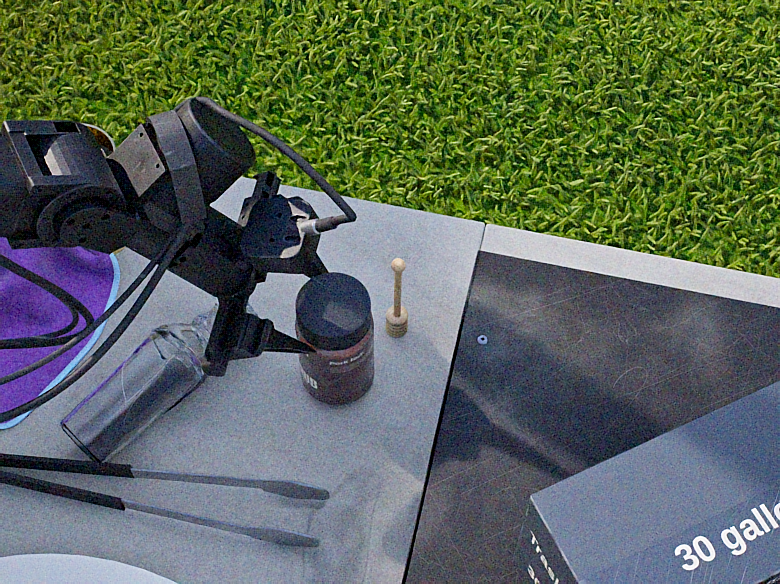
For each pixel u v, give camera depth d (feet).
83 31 8.059
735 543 2.302
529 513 2.402
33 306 3.433
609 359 2.976
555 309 3.079
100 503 3.178
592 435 2.865
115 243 2.604
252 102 7.707
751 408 2.457
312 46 7.989
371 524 3.197
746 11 8.241
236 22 8.161
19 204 2.415
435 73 7.889
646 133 7.671
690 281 3.628
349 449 3.312
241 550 3.152
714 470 2.382
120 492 3.231
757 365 2.987
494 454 2.834
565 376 2.949
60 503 3.211
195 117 2.592
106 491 3.232
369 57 7.929
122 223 2.561
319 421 3.355
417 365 3.456
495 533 2.730
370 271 3.624
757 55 8.014
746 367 2.979
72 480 3.247
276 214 2.714
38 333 3.466
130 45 7.972
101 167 2.518
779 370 2.980
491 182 7.488
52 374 3.405
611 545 2.295
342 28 8.146
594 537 2.303
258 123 7.635
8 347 2.910
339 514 3.210
